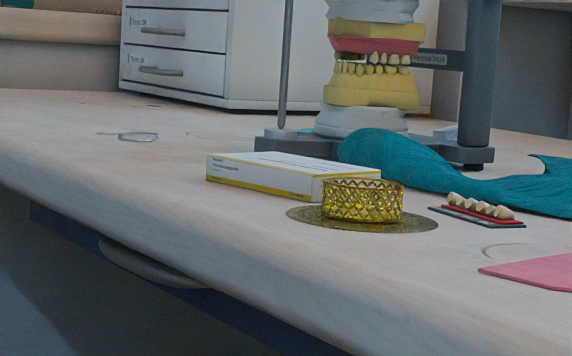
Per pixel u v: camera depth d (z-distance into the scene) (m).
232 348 1.618
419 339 0.410
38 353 1.457
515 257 0.497
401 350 0.419
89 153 0.773
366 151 0.741
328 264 0.468
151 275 0.695
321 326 0.466
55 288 1.456
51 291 1.454
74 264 1.465
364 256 0.475
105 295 1.496
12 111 1.066
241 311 0.671
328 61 1.279
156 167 0.723
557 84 1.474
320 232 0.526
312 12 1.257
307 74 1.266
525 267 0.466
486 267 0.461
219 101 1.233
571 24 1.472
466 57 0.818
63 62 1.467
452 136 1.024
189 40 1.290
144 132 0.929
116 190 0.648
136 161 0.747
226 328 1.608
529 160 0.940
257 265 0.508
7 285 1.420
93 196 0.672
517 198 0.648
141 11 1.401
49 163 0.743
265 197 0.625
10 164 0.803
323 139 0.804
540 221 0.607
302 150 0.789
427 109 1.368
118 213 0.641
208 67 1.252
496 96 1.419
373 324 0.434
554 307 0.405
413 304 0.416
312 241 0.502
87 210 0.681
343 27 0.807
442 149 0.832
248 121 1.141
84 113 1.100
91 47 1.485
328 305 0.460
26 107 1.123
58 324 1.466
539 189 0.708
